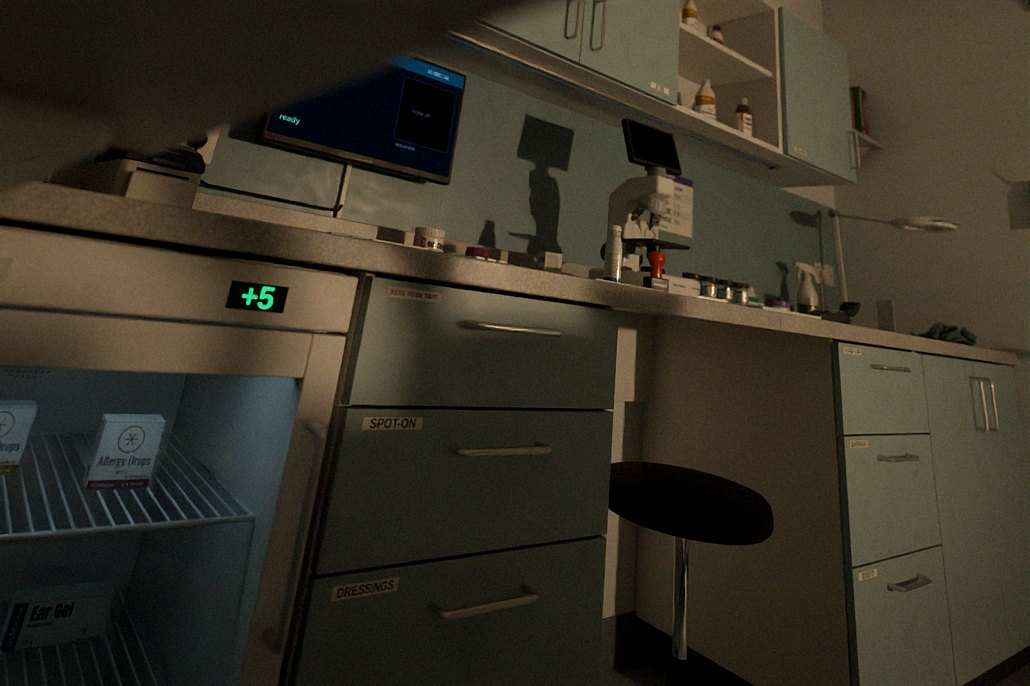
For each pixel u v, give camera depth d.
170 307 0.708
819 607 1.430
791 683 1.424
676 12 1.927
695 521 1.114
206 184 1.279
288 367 0.771
